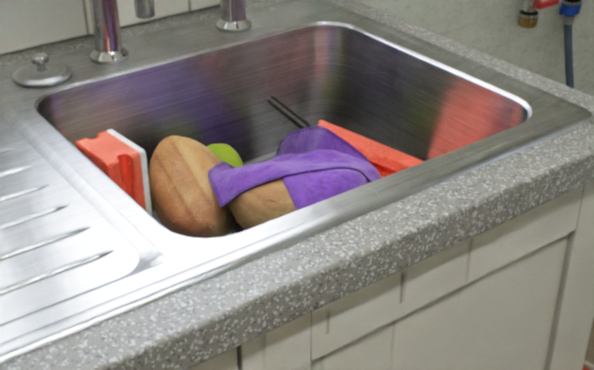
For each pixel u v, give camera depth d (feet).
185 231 3.185
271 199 3.007
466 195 2.592
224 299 2.168
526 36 5.584
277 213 2.998
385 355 2.760
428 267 2.656
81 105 3.346
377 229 2.437
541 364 3.420
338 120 4.044
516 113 3.180
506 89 3.231
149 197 3.078
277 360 2.413
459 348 3.007
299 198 2.965
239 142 3.855
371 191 2.600
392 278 2.571
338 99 4.002
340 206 2.528
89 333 2.059
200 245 2.361
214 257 2.311
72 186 2.678
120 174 2.957
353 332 2.568
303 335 2.435
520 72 3.387
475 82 3.314
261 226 2.439
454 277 2.762
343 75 3.945
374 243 2.377
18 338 2.028
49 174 2.744
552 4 5.194
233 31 3.750
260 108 3.857
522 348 3.275
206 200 3.188
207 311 2.128
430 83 3.514
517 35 5.526
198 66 3.593
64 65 3.401
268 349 2.371
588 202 3.064
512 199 2.653
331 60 3.937
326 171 3.053
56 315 2.106
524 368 3.350
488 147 2.837
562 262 3.185
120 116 3.462
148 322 2.093
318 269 2.275
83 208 2.568
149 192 3.069
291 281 2.231
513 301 3.092
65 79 3.319
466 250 2.740
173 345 2.060
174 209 3.224
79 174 2.701
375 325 2.618
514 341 3.216
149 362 2.036
